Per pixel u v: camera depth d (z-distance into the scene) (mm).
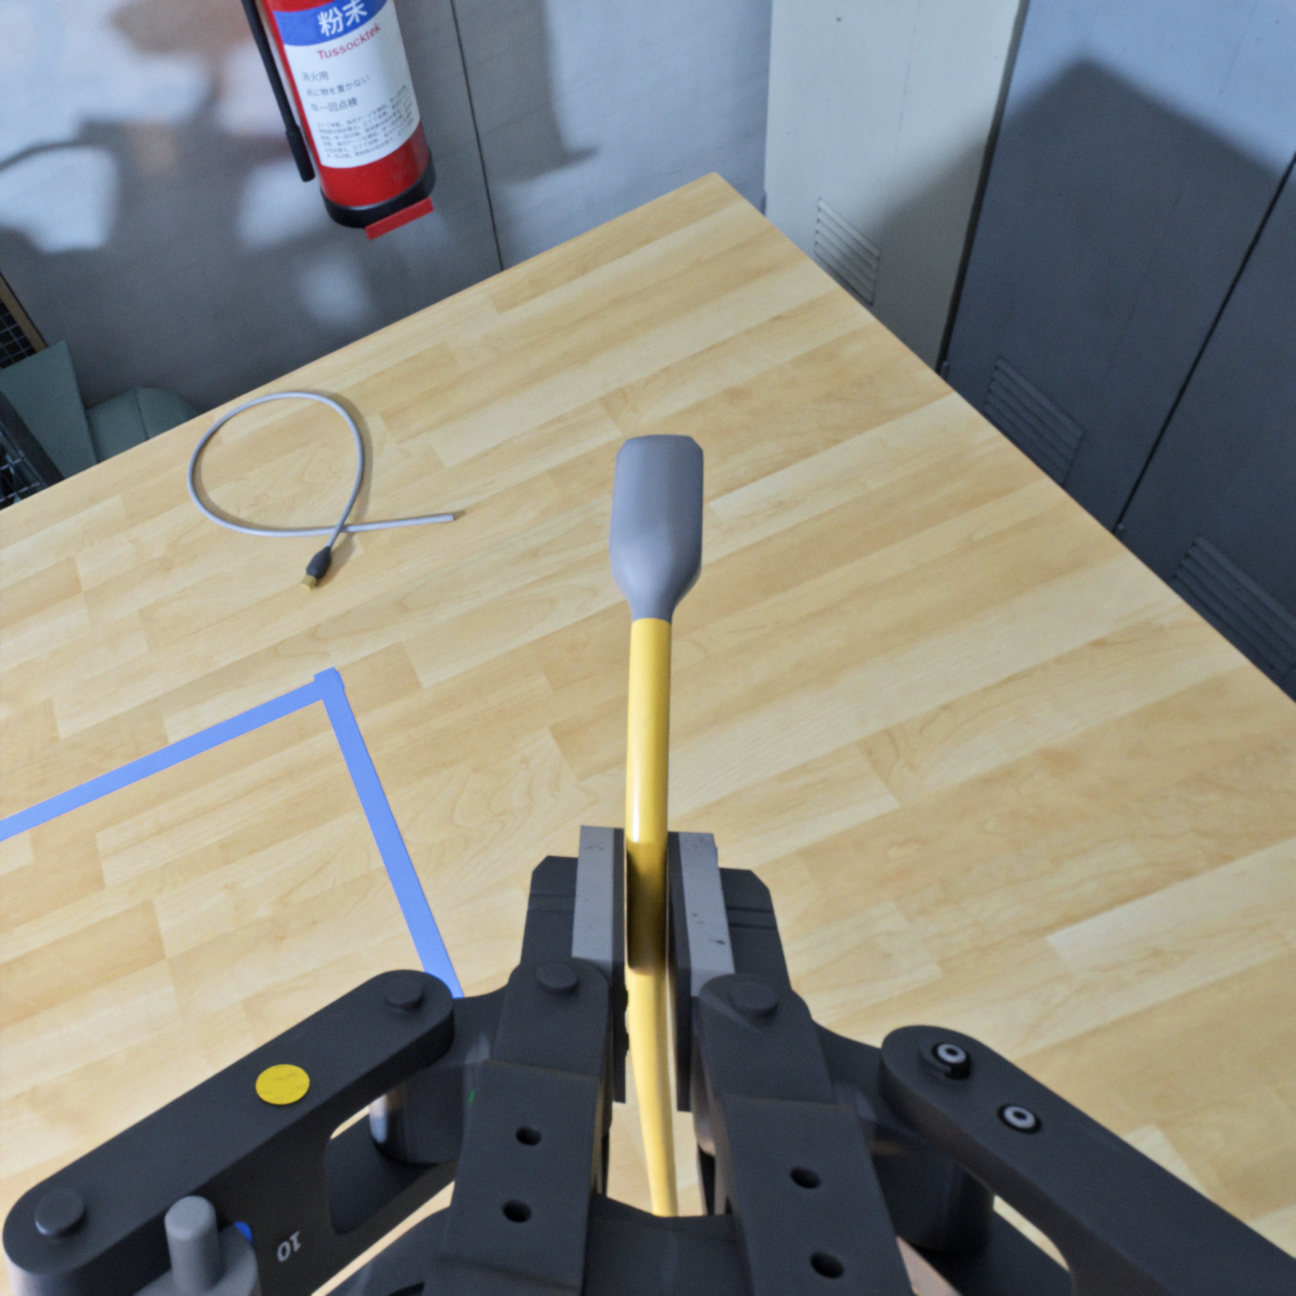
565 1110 108
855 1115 104
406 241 1640
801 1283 88
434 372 809
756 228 782
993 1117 108
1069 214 1103
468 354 807
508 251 1703
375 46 1234
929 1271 115
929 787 540
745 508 660
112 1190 111
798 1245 92
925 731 555
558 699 631
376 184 1362
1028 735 538
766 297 744
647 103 1571
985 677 560
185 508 816
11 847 700
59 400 1421
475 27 1421
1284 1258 91
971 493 618
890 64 1271
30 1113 599
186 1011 602
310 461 800
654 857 162
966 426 642
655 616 167
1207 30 880
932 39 1187
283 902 618
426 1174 133
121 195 1467
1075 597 567
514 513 714
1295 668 1066
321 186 1421
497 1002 139
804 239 1622
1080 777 521
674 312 764
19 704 764
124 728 722
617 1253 99
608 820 583
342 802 640
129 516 831
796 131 1521
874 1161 117
